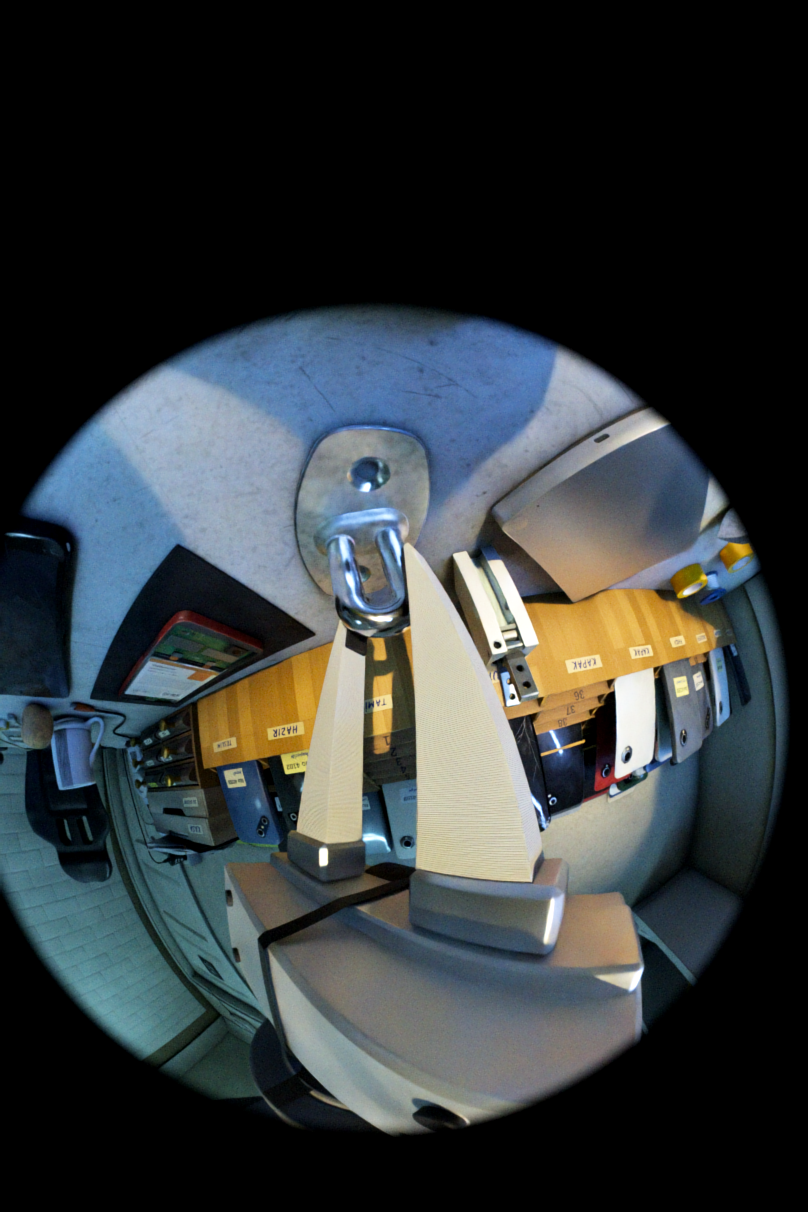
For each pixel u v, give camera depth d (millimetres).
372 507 69
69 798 328
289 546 85
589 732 227
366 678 188
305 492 56
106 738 251
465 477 58
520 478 53
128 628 82
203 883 451
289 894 52
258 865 73
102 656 88
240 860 413
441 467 54
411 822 287
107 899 419
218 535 64
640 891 192
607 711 185
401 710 180
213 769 240
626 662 131
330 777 66
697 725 97
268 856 394
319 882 55
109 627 72
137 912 560
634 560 70
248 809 230
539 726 210
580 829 264
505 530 74
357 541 81
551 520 62
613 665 135
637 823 226
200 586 85
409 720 178
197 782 234
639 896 189
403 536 83
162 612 87
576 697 164
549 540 76
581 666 145
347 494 61
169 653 121
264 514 63
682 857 154
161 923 626
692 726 101
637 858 213
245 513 59
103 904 376
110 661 96
